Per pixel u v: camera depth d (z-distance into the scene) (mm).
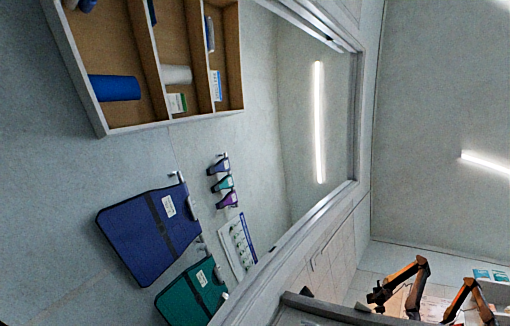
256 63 918
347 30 672
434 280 1930
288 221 2120
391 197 2083
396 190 2040
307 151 1740
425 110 1597
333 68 1313
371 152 1704
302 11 395
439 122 1658
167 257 495
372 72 1228
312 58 1219
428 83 1457
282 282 644
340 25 607
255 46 826
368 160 1675
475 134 1705
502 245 2388
